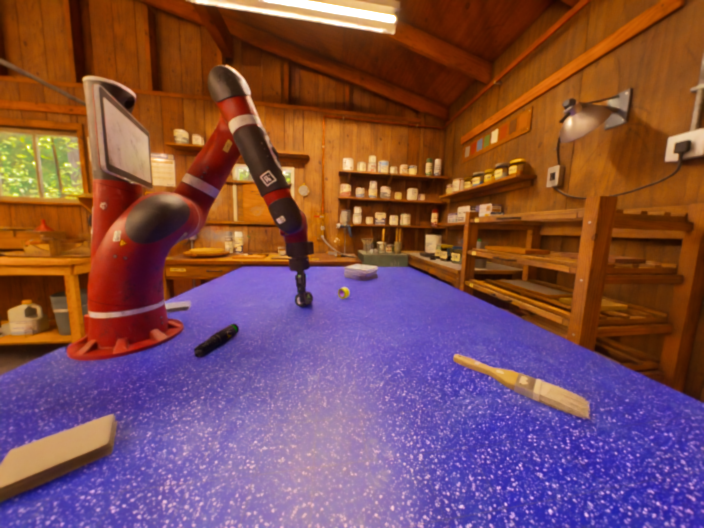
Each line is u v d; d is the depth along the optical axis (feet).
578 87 3.819
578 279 2.323
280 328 2.162
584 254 2.271
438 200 8.465
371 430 1.089
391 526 0.735
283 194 2.151
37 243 5.268
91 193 6.350
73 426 1.056
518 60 5.000
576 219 3.612
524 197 4.867
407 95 7.731
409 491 0.836
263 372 1.500
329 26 6.109
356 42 6.382
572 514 0.777
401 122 7.932
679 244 2.693
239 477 0.866
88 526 0.708
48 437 0.935
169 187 7.112
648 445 1.043
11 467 0.813
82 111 6.500
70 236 6.870
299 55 7.103
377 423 1.129
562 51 4.087
